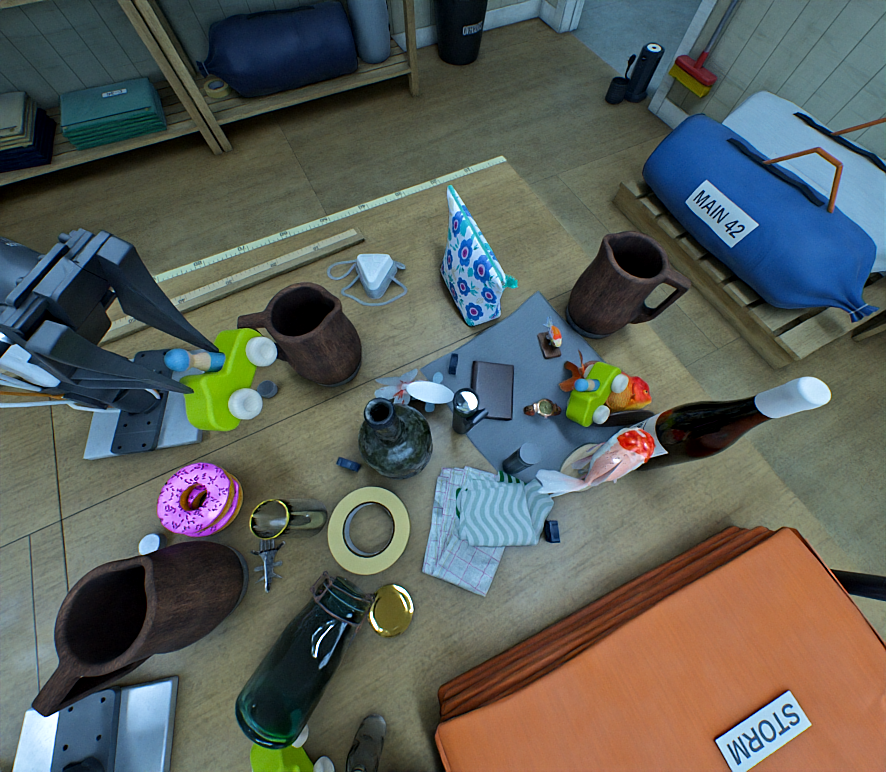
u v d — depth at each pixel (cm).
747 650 39.1
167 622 35.5
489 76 207.4
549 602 49.9
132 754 41.9
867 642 39.7
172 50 139.9
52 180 168.6
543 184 172.1
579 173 175.6
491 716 36.8
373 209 79.3
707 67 165.5
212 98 172.6
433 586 50.4
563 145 183.8
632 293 53.2
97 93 158.7
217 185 168.8
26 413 59.6
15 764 41.4
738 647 39.2
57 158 154.3
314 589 45.3
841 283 110.7
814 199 112.5
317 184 170.0
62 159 154.1
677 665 38.6
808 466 119.8
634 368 64.5
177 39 168.0
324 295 48.6
